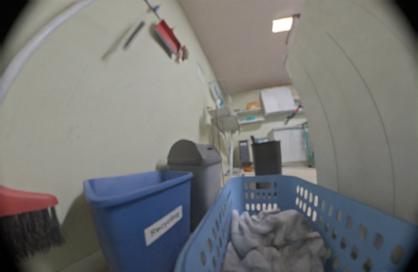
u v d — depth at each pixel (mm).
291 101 1862
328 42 144
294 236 187
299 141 1521
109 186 200
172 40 554
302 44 250
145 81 388
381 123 76
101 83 210
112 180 213
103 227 83
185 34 787
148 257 122
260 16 793
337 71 157
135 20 272
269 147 697
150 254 128
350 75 123
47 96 84
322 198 192
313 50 213
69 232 91
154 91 445
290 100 1881
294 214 240
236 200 480
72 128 144
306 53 252
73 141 146
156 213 171
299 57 301
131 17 248
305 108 370
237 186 512
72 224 103
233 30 1038
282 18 752
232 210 409
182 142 422
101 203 85
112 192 204
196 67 1018
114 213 98
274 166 662
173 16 568
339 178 199
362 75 94
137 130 352
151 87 425
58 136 113
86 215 140
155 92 452
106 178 198
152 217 159
